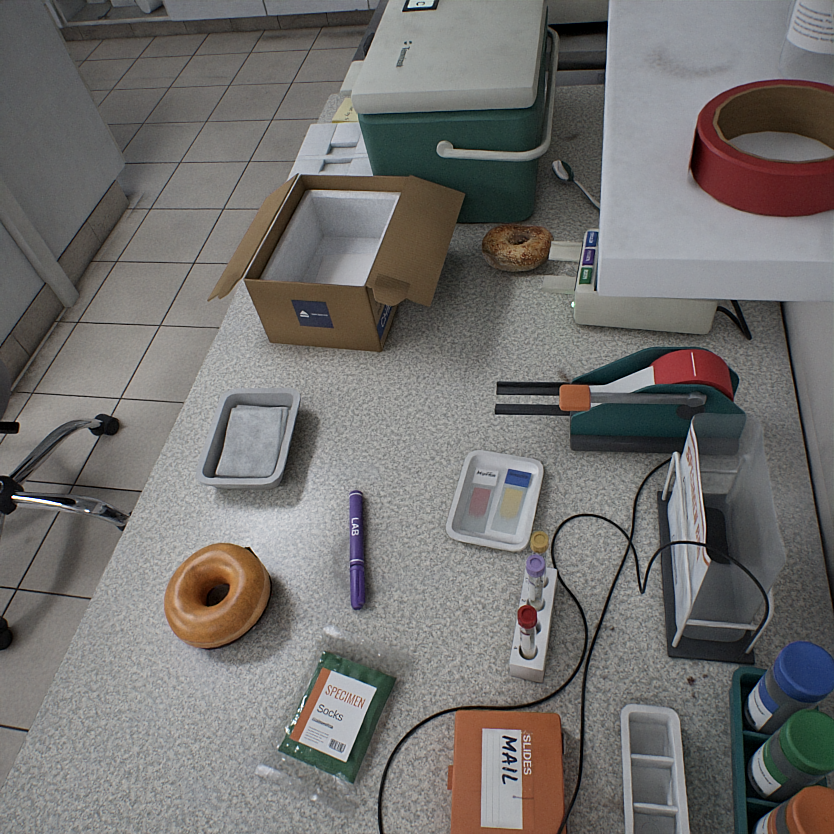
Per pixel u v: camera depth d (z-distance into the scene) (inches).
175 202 107.52
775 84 11.12
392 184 38.08
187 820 23.96
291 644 27.26
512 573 27.86
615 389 29.60
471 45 37.39
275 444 32.18
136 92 131.48
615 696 24.60
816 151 11.16
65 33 148.63
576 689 24.91
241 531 30.65
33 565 71.08
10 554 72.25
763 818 20.30
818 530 27.34
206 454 31.98
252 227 38.71
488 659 25.94
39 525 74.00
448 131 36.77
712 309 32.36
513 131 36.20
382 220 39.43
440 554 28.76
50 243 93.45
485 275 38.59
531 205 40.48
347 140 47.47
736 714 22.33
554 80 40.82
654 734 23.62
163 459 33.65
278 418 33.11
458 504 29.62
